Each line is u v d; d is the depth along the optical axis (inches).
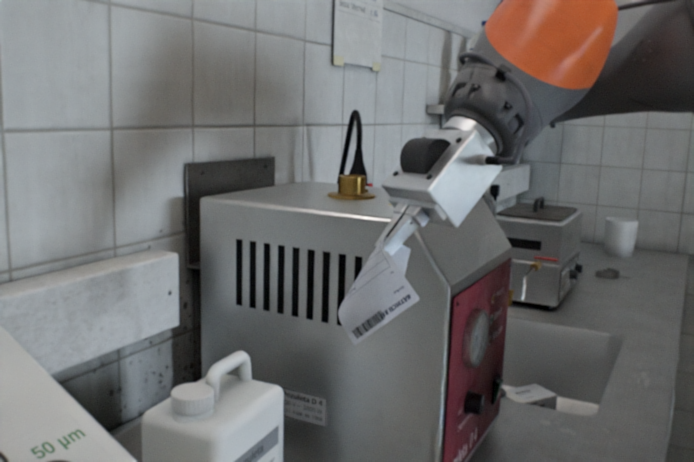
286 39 45.01
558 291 65.82
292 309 33.79
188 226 37.86
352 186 36.78
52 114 29.46
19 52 27.67
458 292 30.99
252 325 35.16
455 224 24.91
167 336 37.72
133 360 35.53
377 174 59.94
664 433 40.92
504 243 38.46
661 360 53.42
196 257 38.75
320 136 50.38
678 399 99.27
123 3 32.31
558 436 40.27
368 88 56.56
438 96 71.30
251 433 28.20
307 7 46.87
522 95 24.15
